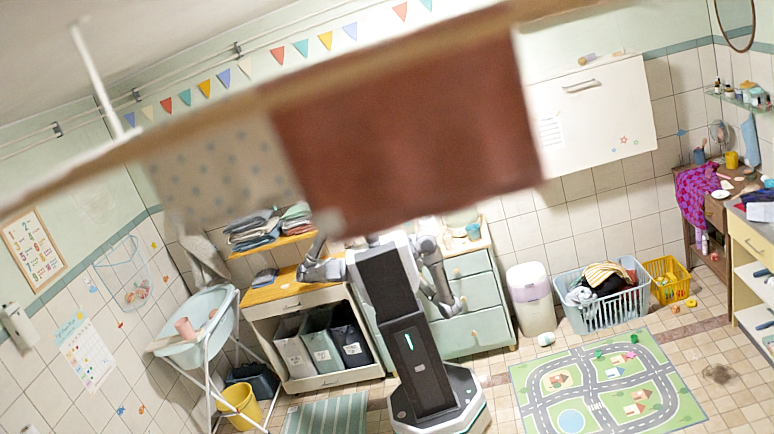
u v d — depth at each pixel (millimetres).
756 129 2501
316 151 783
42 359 2252
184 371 3065
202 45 2949
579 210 3197
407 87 733
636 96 2689
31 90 1739
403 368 2448
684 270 3062
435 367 2467
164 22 1688
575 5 539
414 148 771
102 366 2640
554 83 2706
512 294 3174
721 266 2870
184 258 3587
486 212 3256
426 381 2489
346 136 771
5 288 2147
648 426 2314
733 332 2631
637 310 3088
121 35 1555
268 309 3189
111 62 2074
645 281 3065
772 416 2061
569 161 2879
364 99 743
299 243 3456
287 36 2857
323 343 3344
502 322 3093
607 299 3019
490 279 2975
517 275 3178
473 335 3110
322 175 797
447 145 765
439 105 740
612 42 2755
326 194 809
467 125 742
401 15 2785
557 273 3397
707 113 2862
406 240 2382
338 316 3551
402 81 730
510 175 774
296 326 3665
